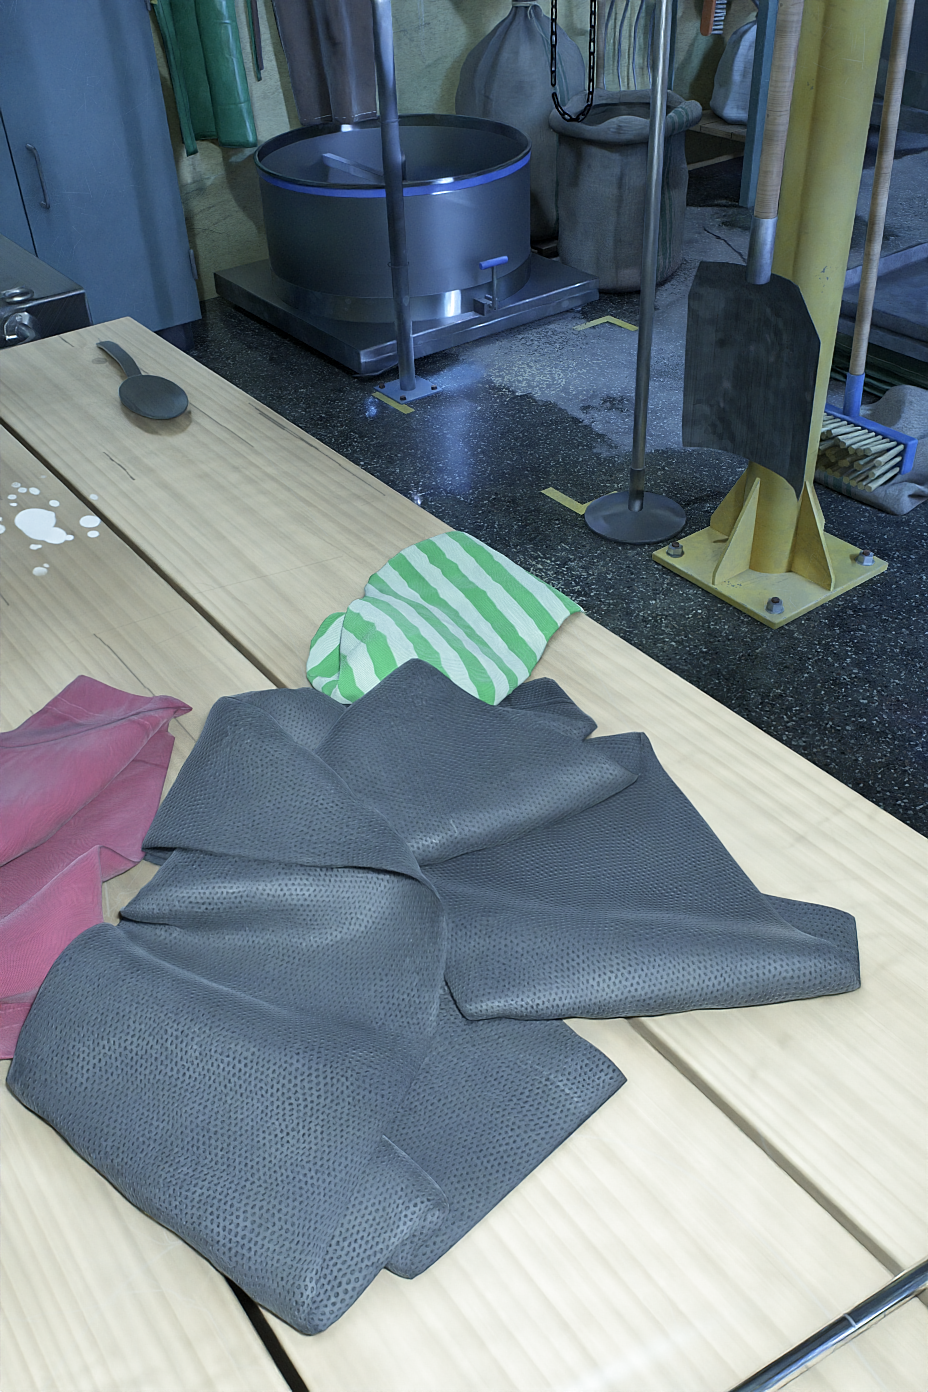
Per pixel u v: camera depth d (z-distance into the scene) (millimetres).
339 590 529
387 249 2880
